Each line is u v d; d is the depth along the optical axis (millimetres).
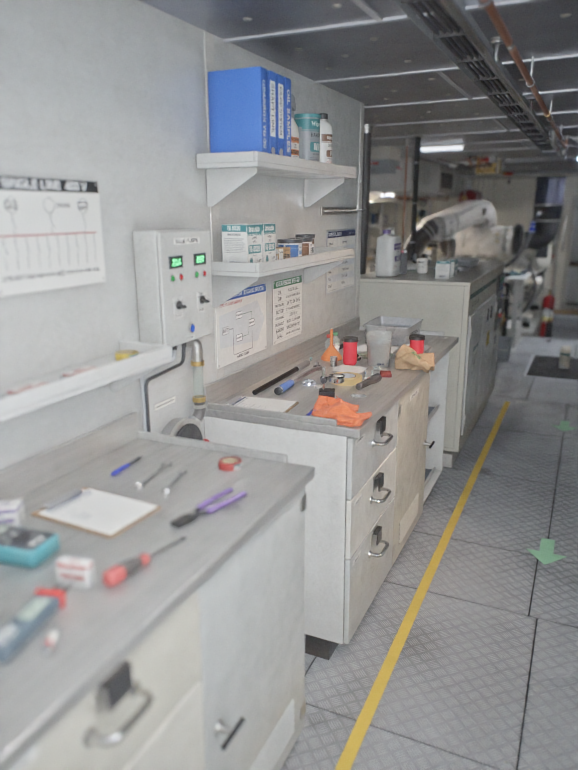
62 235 1594
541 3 1841
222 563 1293
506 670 2278
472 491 3706
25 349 1538
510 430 4726
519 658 2338
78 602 1128
